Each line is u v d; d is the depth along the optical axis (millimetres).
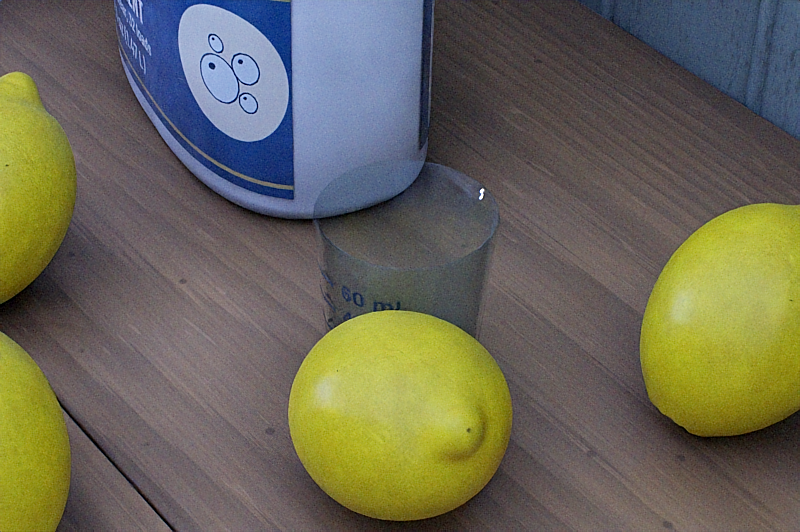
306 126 629
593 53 750
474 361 515
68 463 521
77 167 684
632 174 686
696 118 715
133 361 602
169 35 647
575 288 634
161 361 602
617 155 695
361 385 508
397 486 509
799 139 709
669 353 554
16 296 626
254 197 653
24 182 587
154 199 669
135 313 620
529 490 560
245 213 664
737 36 716
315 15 603
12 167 585
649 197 675
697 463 570
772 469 569
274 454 570
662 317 557
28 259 597
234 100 631
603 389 595
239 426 579
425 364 507
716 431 563
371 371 508
